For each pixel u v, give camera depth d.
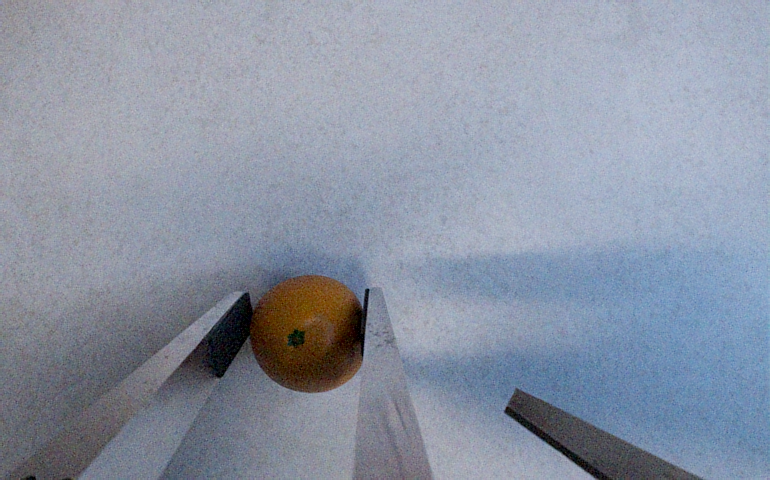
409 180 0.173
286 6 0.182
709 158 0.171
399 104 0.176
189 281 0.170
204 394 0.108
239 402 0.165
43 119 0.178
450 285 0.168
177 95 0.178
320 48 0.180
